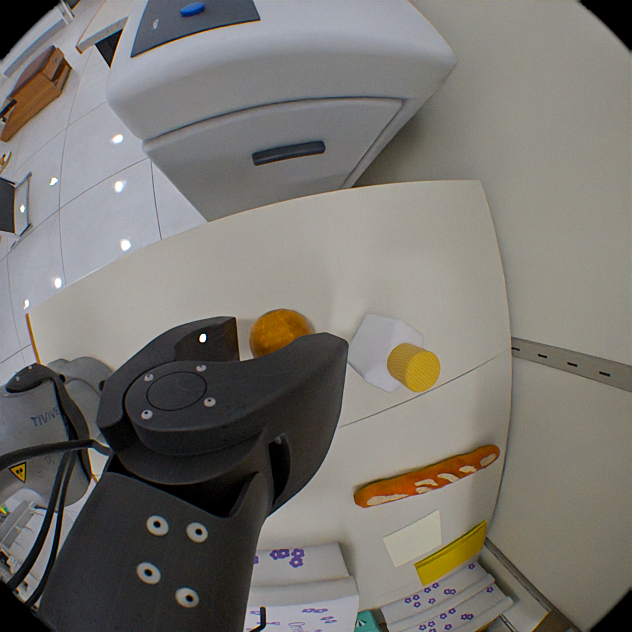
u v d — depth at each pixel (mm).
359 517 292
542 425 264
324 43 121
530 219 225
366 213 246
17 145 513
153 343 112
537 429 274
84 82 594
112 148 775
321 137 290
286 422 95
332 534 289
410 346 171
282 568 239
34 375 111
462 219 267
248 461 76
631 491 76
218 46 102
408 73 165
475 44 143
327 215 239
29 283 744
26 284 738
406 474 284
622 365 128
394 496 268
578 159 125
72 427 146
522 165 201
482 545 387
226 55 111
